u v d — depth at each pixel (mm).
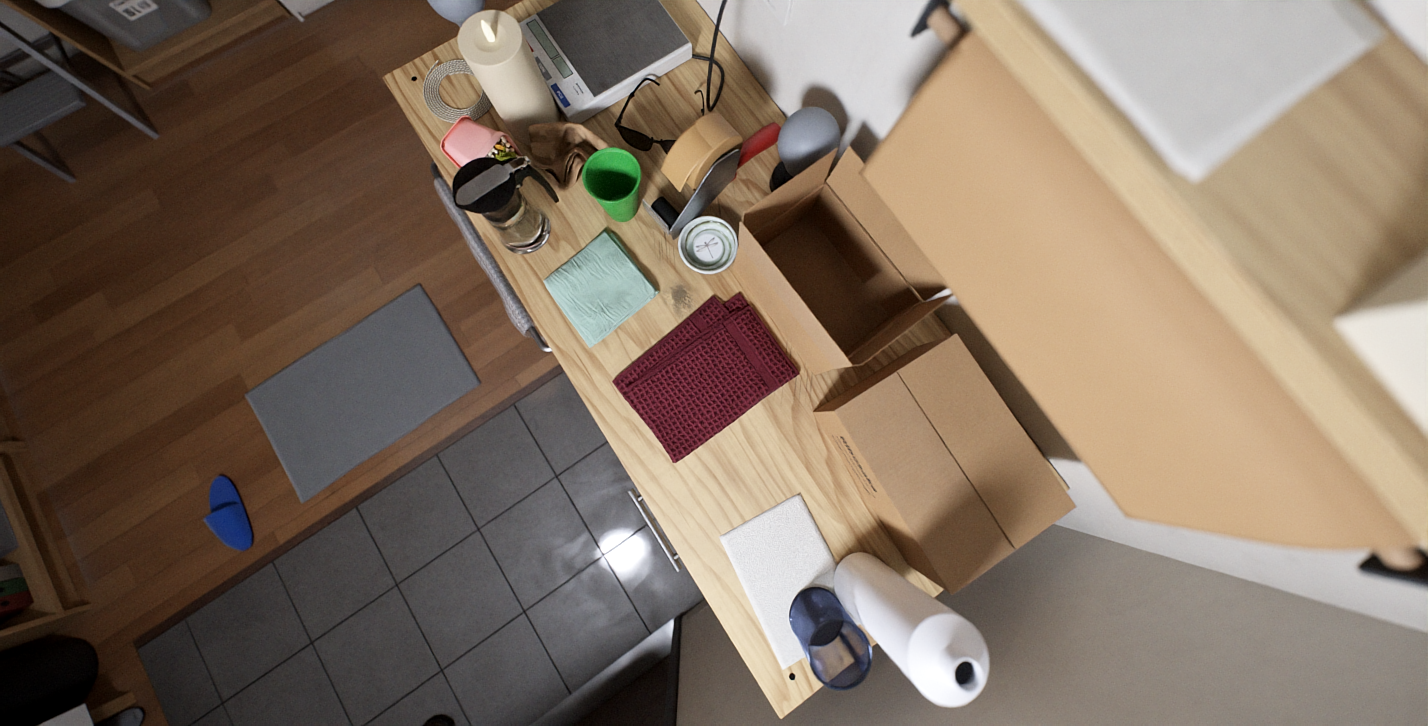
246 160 1646
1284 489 276
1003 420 574
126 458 1466
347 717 1352
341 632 1390
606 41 742
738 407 667
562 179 724
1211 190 215
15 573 1317
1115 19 224
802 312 556
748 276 675
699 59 777
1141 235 279
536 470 1479
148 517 1437
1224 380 276
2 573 1296
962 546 548
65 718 1187
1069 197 295
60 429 1477
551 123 692
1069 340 341
